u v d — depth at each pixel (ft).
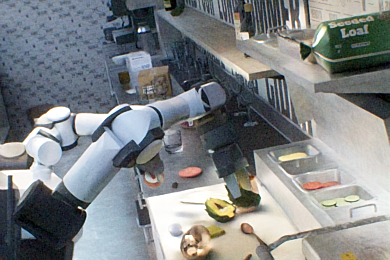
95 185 5.357
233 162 5.820
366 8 6.557
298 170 7.733
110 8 21.408
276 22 9.820
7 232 5.775
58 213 5.478
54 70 25.959
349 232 5.561
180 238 7.396
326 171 7.587
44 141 6.015
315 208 6.716
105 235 15.731
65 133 7.461
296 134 9.769
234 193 5.854
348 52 5.661
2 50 25.502
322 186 7.421
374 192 6.849
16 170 6.597
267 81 11.053
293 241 6.877
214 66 15.545
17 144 6.788
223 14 13.557
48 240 5.636
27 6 25.157
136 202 11.181
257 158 8.601
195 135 11.250
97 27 25.695
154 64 18.445
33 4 25.163
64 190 5.404
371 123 6.596
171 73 16.725
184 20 15.129
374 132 6.608
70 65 25.980
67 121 7.422
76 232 5.521
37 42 25.578
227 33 12.145
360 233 5.511
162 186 9.178
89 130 7.472
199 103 5.671
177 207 8.262
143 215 10.961
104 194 18.391
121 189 18.546
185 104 5.640
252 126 11.163
